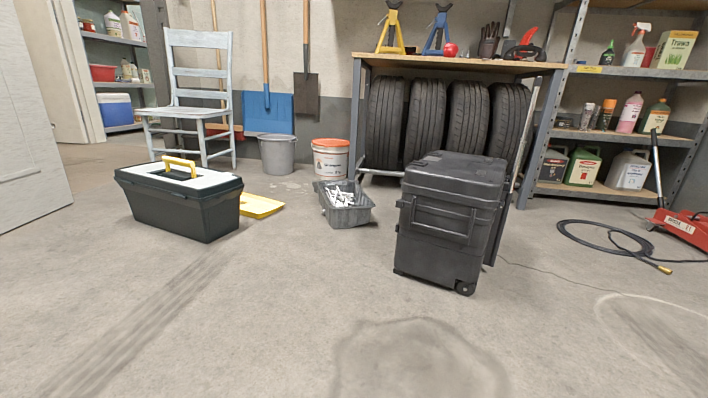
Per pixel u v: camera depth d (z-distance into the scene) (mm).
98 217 1354
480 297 986
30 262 1012
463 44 2041
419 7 2000
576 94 2054
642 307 990
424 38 2060
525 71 1786
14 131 1191
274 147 2040
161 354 710
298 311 873
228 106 2019
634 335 866
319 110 2328
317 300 923
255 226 1367
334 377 682
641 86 1987
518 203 1780
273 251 1175
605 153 2159
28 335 737
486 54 1856
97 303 853
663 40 1725
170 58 1979
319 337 788
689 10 1807
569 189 1945
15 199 1203
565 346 811
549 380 709
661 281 1145
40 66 2416
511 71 1848
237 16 2171
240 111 2416
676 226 1487
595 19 1895
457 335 824
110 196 1591
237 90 2359
